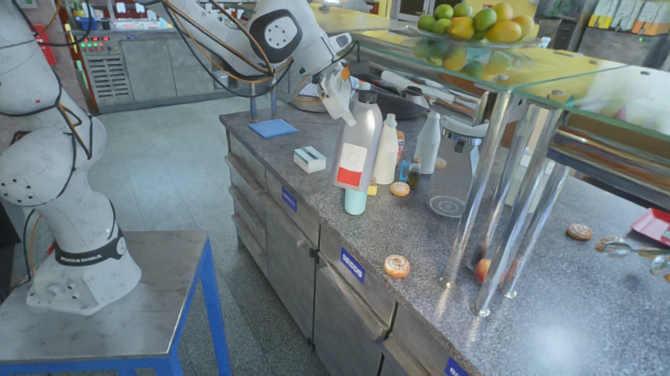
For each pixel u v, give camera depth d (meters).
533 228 0.791
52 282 0.755
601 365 0.749
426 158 1.383
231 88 4.819
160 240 0.976
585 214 1.236
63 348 0.695
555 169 0.720
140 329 0.740
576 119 0.552
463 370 0.812
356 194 1.105
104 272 0.765
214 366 1.635
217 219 2.568
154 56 4.097
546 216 0.768
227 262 2.206
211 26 0.718
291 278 1.607
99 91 3.996
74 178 0.627
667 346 0.797
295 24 0.689
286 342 1.758
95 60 4.191
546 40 3.644
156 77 4.208
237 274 2.125
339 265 1.203
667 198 0.472
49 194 0.585
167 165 3.199
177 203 2.710
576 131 0.546
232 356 1.681
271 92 1.782
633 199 2.658
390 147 1.260
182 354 1.677
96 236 0.726
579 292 0.922
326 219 1.134
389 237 1.073
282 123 1.790
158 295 0.816
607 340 0.802
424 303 0.865
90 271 0.746
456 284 0.924
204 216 2.590
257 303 1.951
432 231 1.109
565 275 0.973
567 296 0.908
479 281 0.911
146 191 2.827
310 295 1.464
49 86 0.596
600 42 3.431
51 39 2.913
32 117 0.633
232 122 1.779
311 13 0.725
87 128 0.685
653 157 0.476
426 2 5.532
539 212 0.770
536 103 0.551
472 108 0.684
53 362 0.685
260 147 1.553
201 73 4.465
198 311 1.887
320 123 1.833
